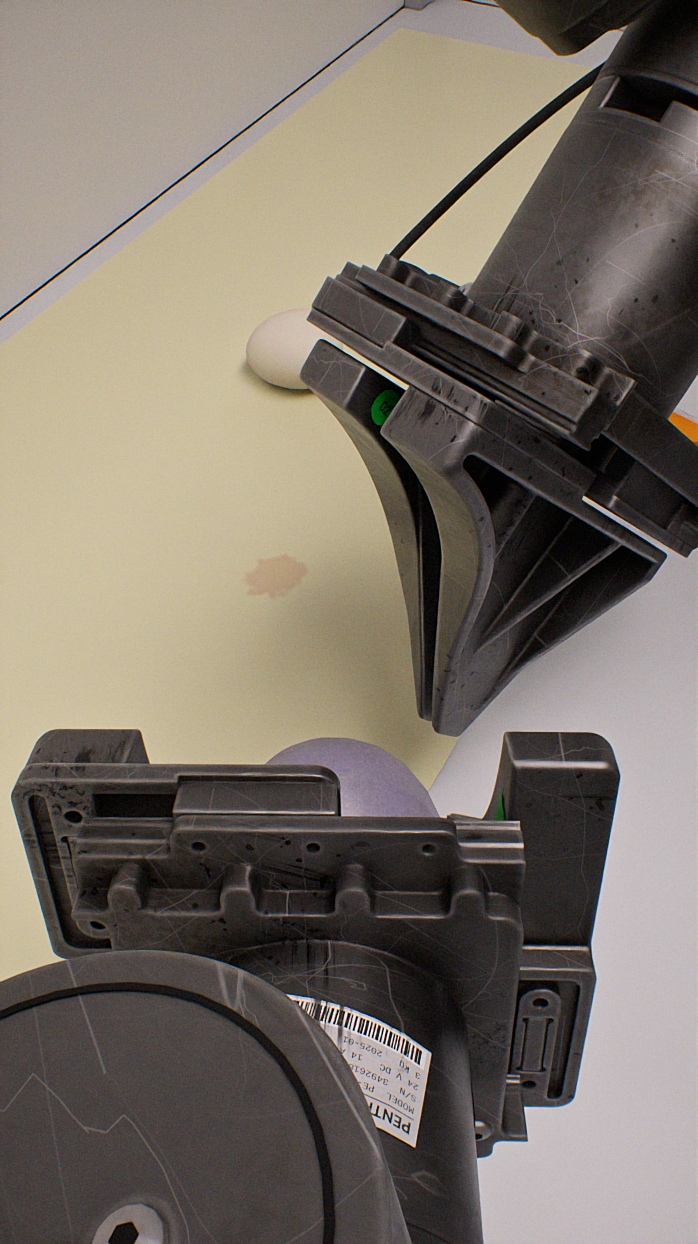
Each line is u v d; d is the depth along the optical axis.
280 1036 0.089
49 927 0.204
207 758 0.413
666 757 0.410
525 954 0.210
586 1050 0.340
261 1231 0.075
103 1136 0.084
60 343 0.592
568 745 0.189
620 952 0.360
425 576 0.261
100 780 0.182
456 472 0.197
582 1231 0.307
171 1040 0.091
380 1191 0.076
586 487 0.227
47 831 0.192
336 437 0.536
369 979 0.173
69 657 0.446
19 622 0.459
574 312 0.213
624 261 0.209
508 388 0.197
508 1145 0.322
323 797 0.179
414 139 0.742
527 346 0.205
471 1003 0.187
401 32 0.861
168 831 0.180
